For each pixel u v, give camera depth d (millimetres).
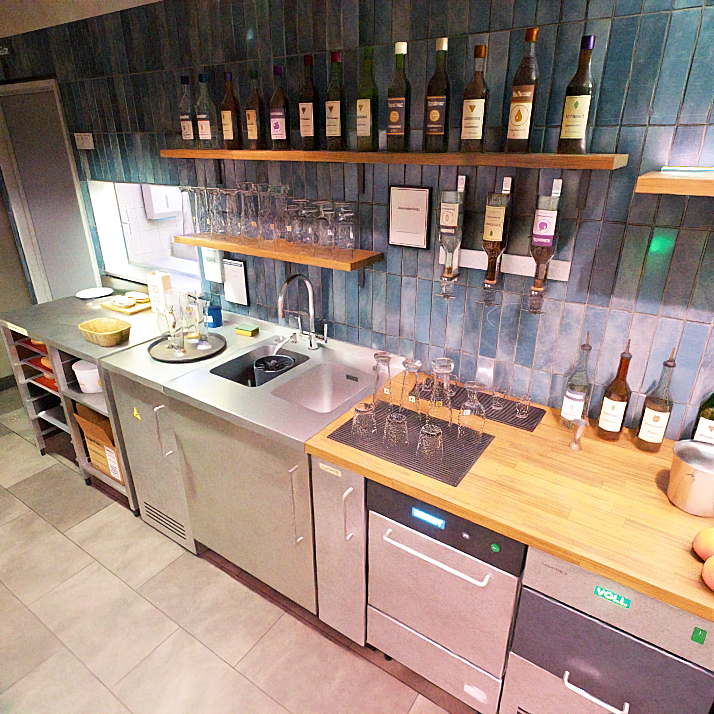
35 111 3108
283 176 2061
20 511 2579
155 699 1713
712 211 1303
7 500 2657
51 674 1794
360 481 1489
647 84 1290
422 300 1886
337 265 1782
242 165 2168
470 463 1428
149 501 2379
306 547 1757
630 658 1176
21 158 3398
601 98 1356
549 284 1601
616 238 1449
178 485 2156
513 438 1560
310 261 1846
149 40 2230
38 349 2645
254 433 1703
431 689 1739
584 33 1331
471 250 1699
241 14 1912
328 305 2159
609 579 1142
